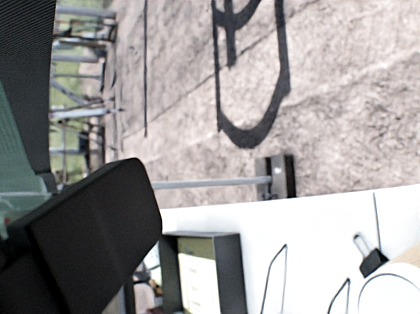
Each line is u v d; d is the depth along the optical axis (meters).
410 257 0.236
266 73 1.772
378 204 0.356
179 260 0.880
